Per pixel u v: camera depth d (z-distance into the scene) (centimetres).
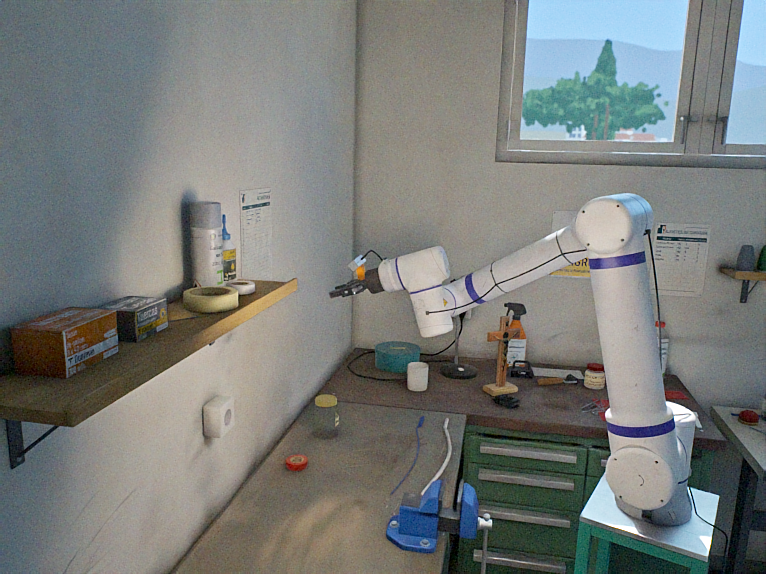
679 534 159.1
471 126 257.0
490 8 246.7
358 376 246.8
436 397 227.1
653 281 254.2
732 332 252.1
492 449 211.4
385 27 256.2
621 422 148.8
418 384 231.3
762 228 242.4
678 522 162.8
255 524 146.6
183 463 135.6
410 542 138.9
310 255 215.8
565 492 212.7
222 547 137.7
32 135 86.7
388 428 200.2
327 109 224.6
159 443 125.3
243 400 166.0
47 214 90.5
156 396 123.0
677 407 168.7
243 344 163.7
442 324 178.5
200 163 134.6
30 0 84.7
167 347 97.2
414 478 169.4
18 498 88.4
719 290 250.0
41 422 73.0
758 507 263.6
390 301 278.6
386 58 258.5
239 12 148.6
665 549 155.8
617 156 253.5
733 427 236.1
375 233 273.9
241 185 156.1
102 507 107.9
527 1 249.2
